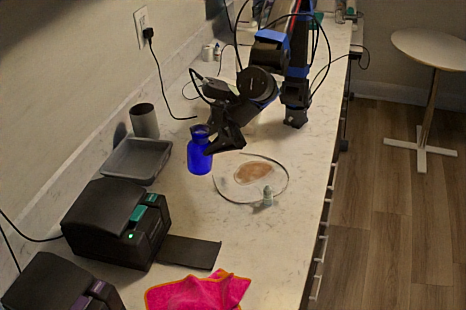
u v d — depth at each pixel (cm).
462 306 148.9
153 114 108.5
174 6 136.4
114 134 110.0
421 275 167.7
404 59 267.8
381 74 282.0
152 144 107.5
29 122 80.3
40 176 86.1
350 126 267.1
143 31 117.9
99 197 77.6
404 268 172.6
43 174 87.0
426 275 167.1
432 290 159.9
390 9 248.4
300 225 83.6
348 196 214.8
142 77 124.1
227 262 77.7
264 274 74.7
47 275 62.6
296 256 77.3
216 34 173.7
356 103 290.2
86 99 98.9
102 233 72.2
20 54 73.9
